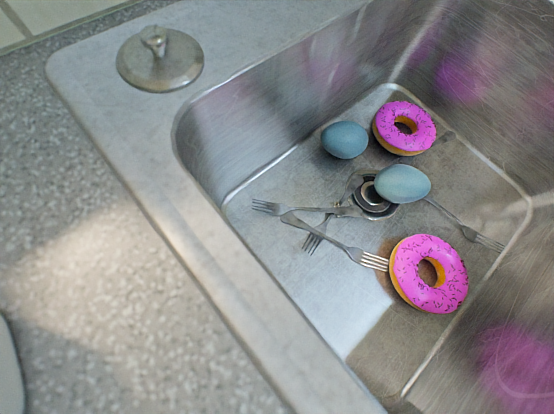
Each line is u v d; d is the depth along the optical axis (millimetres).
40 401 130
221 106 235
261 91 260
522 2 328
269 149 377
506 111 404
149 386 137
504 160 445
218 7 243
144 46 191
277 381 140
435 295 335
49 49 209
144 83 196
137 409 133
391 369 329
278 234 377
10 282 147
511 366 257
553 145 385
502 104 403
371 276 369
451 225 411
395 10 328
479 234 407
